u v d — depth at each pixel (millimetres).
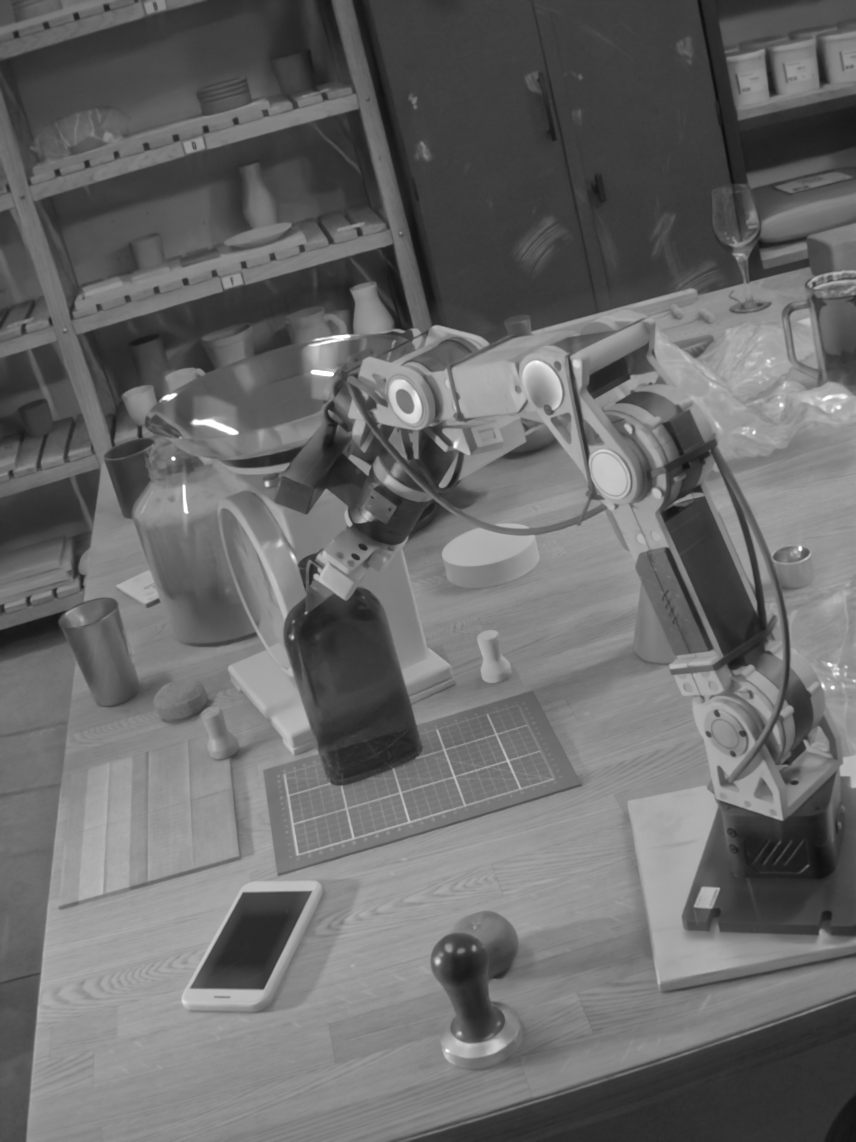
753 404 1905
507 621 1538
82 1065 1040
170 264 3672
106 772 1437
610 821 1169
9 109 3616
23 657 3826
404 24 3276
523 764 1274
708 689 985
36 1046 1071
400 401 1088
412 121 3368
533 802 1221
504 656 1469
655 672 1367
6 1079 2262
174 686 1527
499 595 1600
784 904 992
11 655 3859
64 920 1221
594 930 1050
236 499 1390
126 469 2093
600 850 1137
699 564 978
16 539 4114
